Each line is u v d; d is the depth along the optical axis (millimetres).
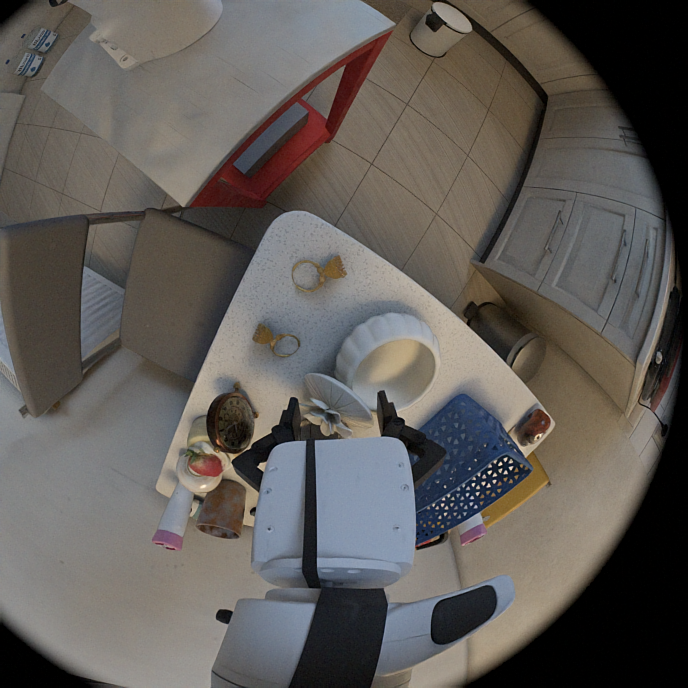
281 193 850
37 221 209
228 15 137
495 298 927
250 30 152
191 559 373
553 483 367
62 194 858
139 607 209
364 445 152
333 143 749
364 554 78
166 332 575
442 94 571
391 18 403
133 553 317
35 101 552
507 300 857
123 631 133
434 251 881
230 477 382
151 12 82
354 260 213
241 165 602
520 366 642
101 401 590
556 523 242
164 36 129
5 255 171
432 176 751
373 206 839
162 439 614
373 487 116
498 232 775
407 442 164
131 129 214
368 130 709
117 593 213
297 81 187
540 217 489
